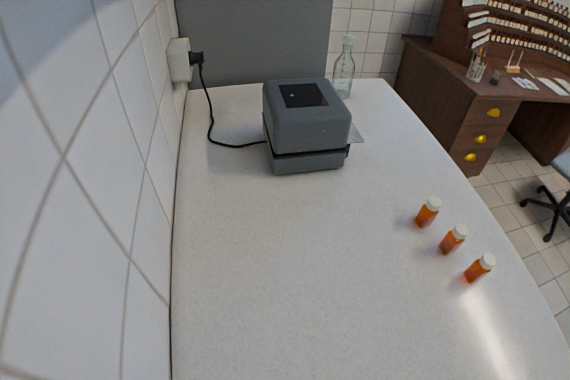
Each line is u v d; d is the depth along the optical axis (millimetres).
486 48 1595
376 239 499
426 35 1796
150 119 441
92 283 206
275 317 405
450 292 426
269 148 599
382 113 777
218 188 575
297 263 467
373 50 1839
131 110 352
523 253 1457
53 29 170
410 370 346
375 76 1994
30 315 125
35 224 148
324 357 364
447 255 474
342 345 376
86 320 185
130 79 352
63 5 180
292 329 392
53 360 134
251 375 346
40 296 139
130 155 338
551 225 1502
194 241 490
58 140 182
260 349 372
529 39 1649
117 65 307
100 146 255
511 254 469
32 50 147
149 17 451
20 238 131
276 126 508
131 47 356
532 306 394
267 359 362
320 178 599
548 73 1626
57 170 180
